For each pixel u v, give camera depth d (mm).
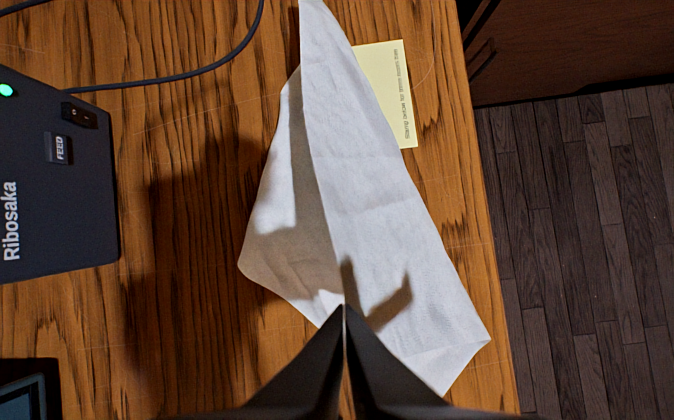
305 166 241
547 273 1114
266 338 253
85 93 272
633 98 1141
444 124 258
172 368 254
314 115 181
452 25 263
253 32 266
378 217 188
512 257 1123
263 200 239
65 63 275
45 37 277
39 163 196
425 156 257
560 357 1095
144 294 259
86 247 223
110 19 276
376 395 65
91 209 232
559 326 1101
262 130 264
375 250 172
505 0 508
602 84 1044
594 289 1105
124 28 275
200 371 253
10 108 182
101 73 273
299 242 240
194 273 259
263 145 263
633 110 1138
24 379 227
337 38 229
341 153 185
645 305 1095
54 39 277
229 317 255
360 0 268
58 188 207
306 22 214
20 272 177
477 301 248
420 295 189
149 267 260
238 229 259
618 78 1018
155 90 270
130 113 270
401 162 231
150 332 257
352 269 144
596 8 563
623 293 1100
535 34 628
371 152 209
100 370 257
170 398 253
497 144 1150
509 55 706
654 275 1100
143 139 268
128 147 268
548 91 992
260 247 241
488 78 825
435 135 258
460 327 203
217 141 265
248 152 263
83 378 257
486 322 247
